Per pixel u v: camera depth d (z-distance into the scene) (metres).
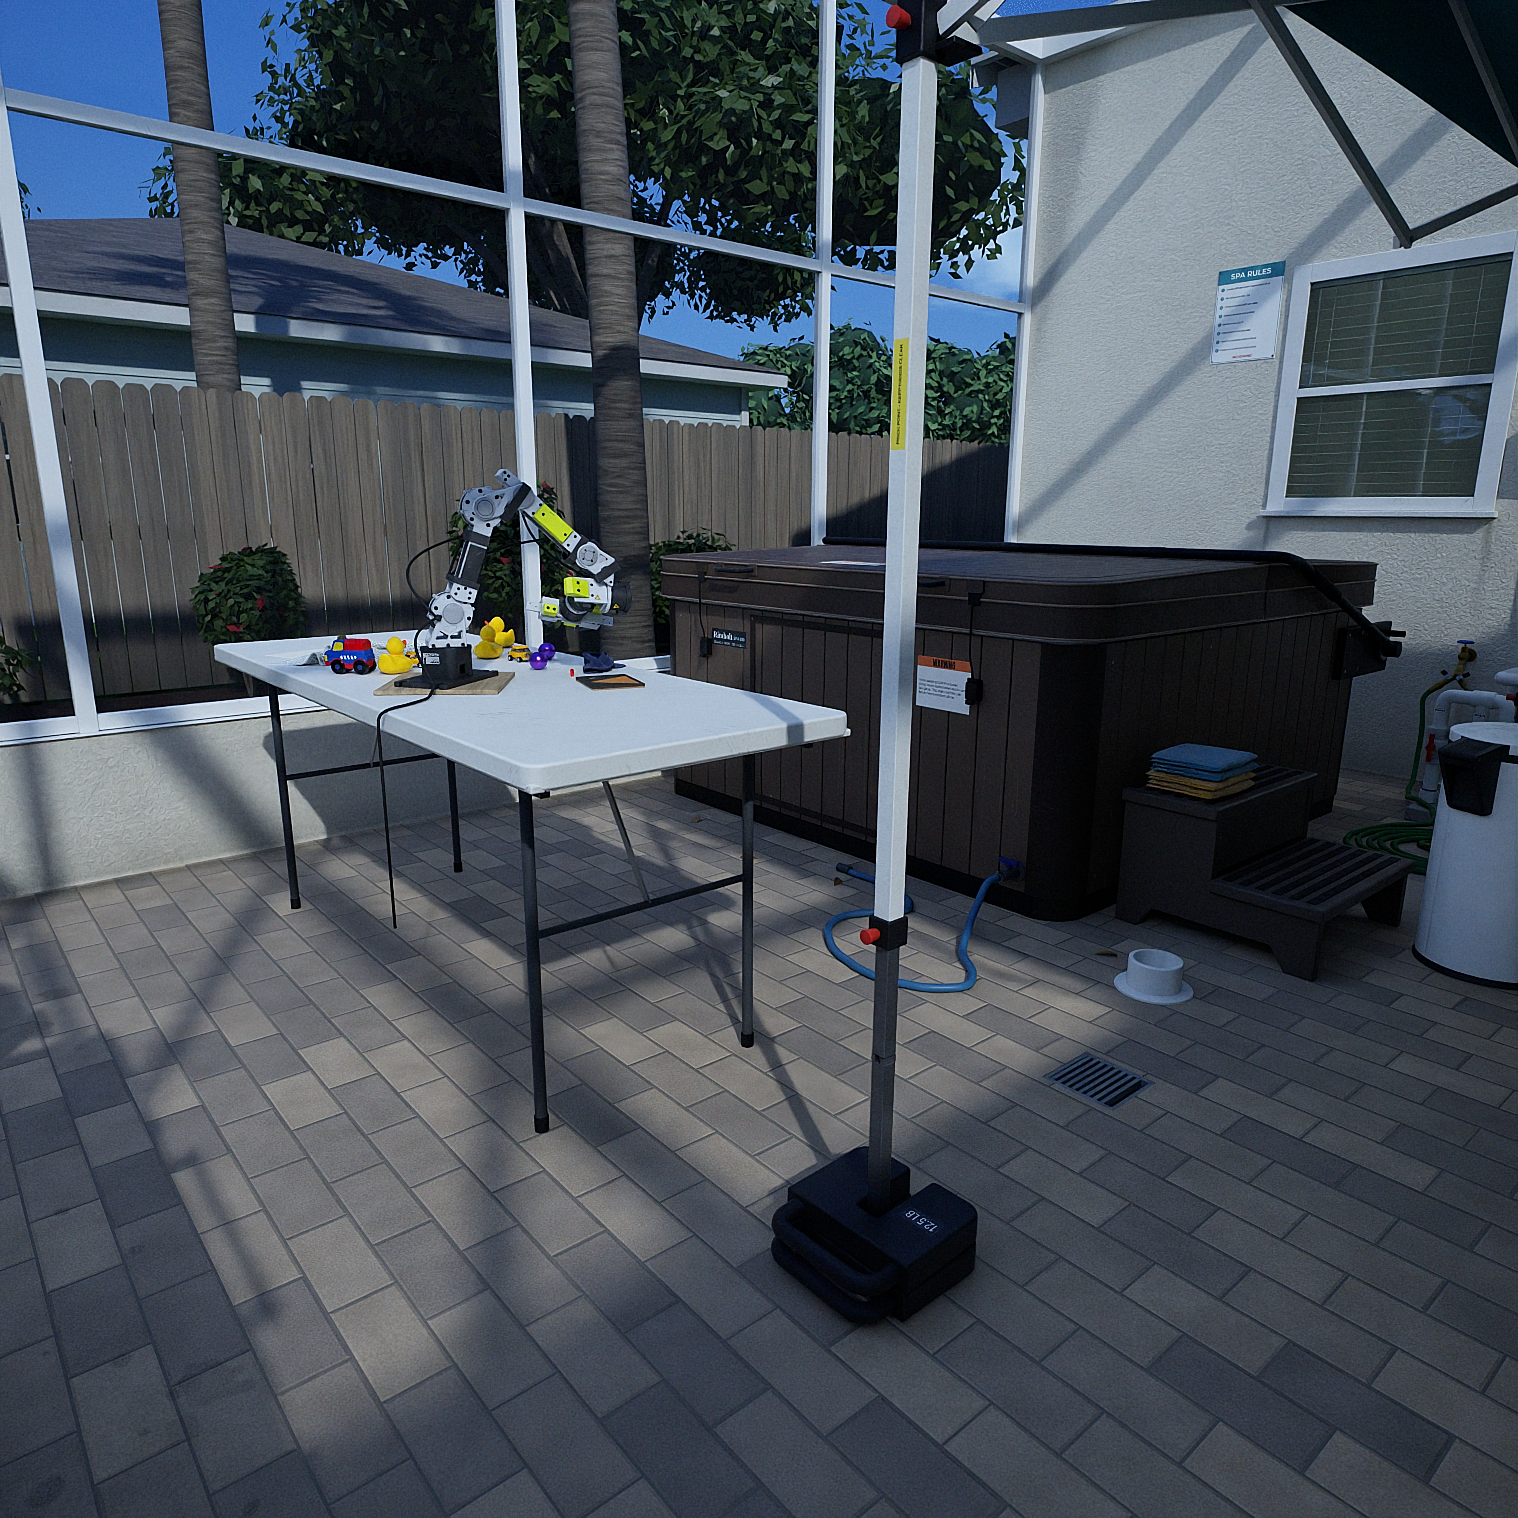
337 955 2.662
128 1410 1.318
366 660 2.372
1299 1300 1.513
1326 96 1.794
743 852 2.117
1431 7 2.152
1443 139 4.057
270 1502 1.197
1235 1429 1.299
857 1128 1.928
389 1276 1.550
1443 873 2.575
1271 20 1.641
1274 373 4.658
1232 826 2.722
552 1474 1.234
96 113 2.862
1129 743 2.909
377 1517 1.180
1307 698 3.628
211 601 5.729
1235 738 3.326
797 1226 1.601
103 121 2.875
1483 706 3.740
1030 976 2.562
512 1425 1.299
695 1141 1.886
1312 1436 1.290
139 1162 1.817
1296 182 4.475
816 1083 2.079
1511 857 2.444
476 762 1.672
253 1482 1.222
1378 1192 1.754
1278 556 3.164
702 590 3.795
